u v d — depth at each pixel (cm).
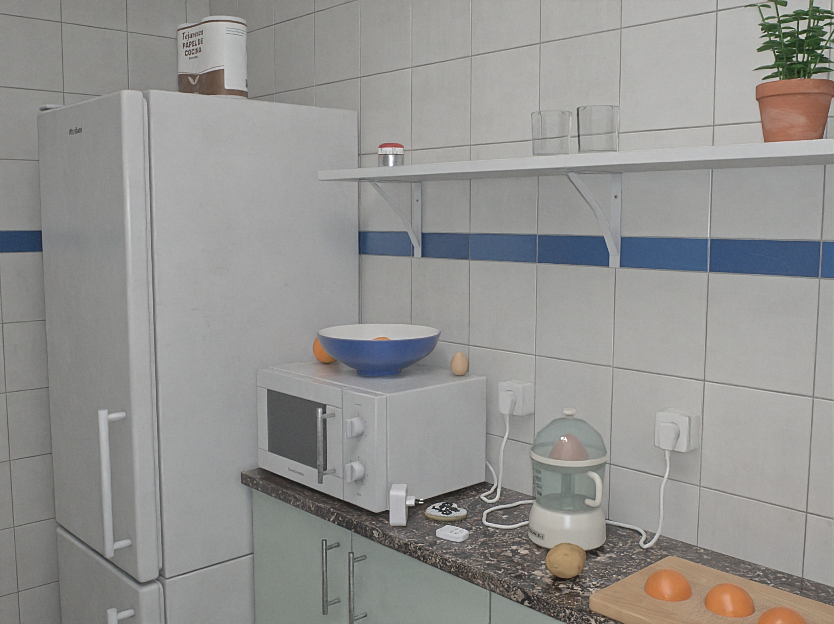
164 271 192.2
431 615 165.4
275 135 209.0
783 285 146.6
